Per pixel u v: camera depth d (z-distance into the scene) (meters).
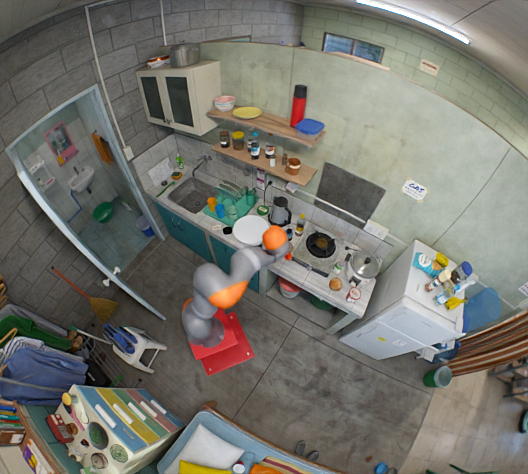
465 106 2.105
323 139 1.269
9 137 0.608
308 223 1.874
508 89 1.362
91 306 1.901
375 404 1.670
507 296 1.059
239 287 0.934
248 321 2.159
